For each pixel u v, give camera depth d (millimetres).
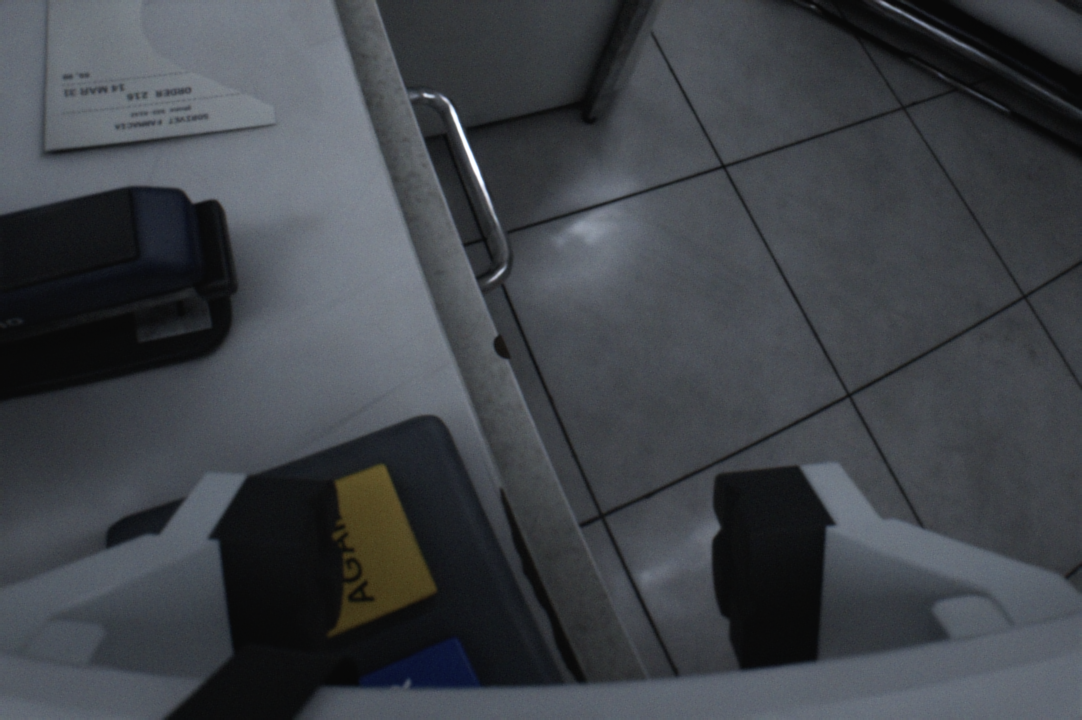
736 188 1407
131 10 268
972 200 1546
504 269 357
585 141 1372
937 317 1367
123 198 180
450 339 259
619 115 1424
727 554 94
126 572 63
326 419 214
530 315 1166
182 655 66
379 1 966
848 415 1214
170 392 204
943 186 1546
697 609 981
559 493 240
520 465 242
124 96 249
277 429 208
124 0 269
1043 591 67
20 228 170
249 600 73
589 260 1247
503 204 1259
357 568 168
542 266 1218
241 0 286
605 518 1023
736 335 1244
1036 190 1612
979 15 1624
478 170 382
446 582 176
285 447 206
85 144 233
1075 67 1616
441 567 178
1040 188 1618
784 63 1611
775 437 1161
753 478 94
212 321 213
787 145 1494
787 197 1427
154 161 241
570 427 1085
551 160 1331
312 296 234
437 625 169
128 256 173
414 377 229
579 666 194
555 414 1090
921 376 1289
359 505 177
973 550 76
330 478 182
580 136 1375
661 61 1523
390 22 1005
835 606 81
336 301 235
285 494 83
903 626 74
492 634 172
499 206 1255
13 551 165
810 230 1400
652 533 1028
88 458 185
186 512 76
